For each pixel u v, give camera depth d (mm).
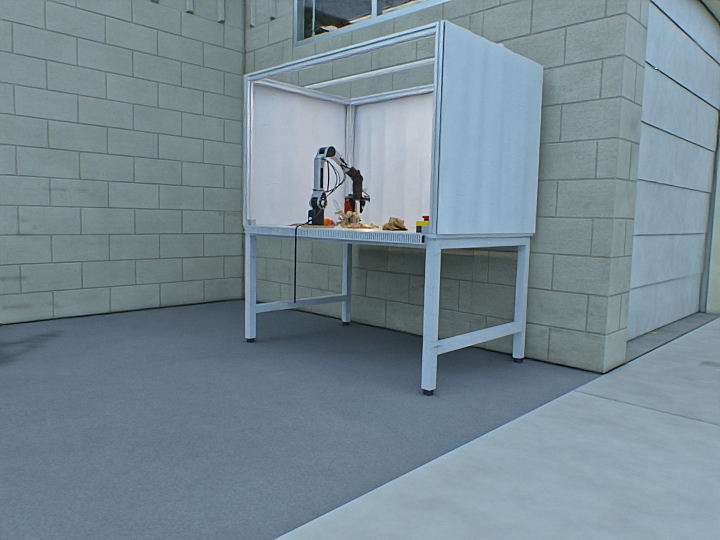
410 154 3636
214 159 4851
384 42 2553
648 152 3625
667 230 4095
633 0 2788
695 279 4869
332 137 3886
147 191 4443
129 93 4278
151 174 4455
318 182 2998
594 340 2929
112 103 4193
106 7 4107
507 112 2753
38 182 3876
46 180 3911
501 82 2675
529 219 3009
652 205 3799
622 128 2820
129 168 4324
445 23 2323
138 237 4420
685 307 4704
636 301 3774
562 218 3020
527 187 2969
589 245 2923
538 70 2947
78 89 4014
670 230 4150
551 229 3064
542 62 3053
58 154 3953
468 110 2502
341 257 4242
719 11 4284
